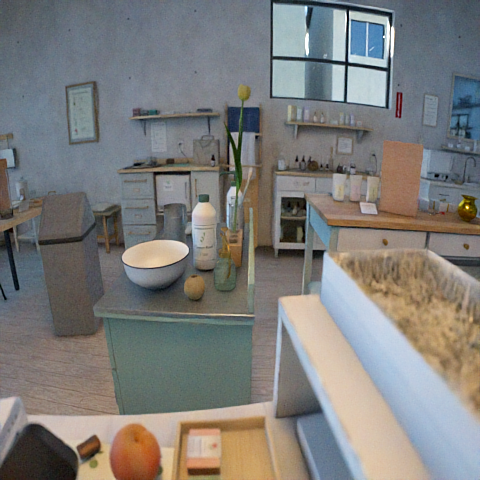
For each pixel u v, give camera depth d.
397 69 3.082
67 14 3.097
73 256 1.878
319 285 2.254
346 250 1.552
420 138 3.278
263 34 3.104
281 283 2.856
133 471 0.362
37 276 2.953
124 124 3.476
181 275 0.836
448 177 3.038
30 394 1.508
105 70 3.293
